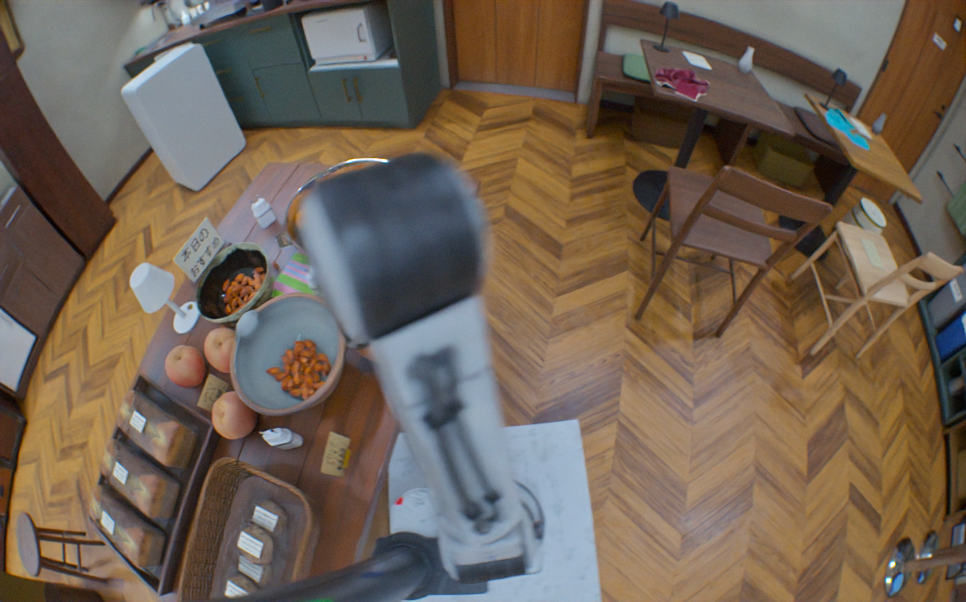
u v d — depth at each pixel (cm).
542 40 212.6
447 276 13.7
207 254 69.9
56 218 138.2
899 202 180.0
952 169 110.5
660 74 115.2
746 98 114.9
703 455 112.8
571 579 47.9
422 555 35.3
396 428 54.6
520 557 25.8
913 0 65.3
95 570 72.5
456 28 217.2
